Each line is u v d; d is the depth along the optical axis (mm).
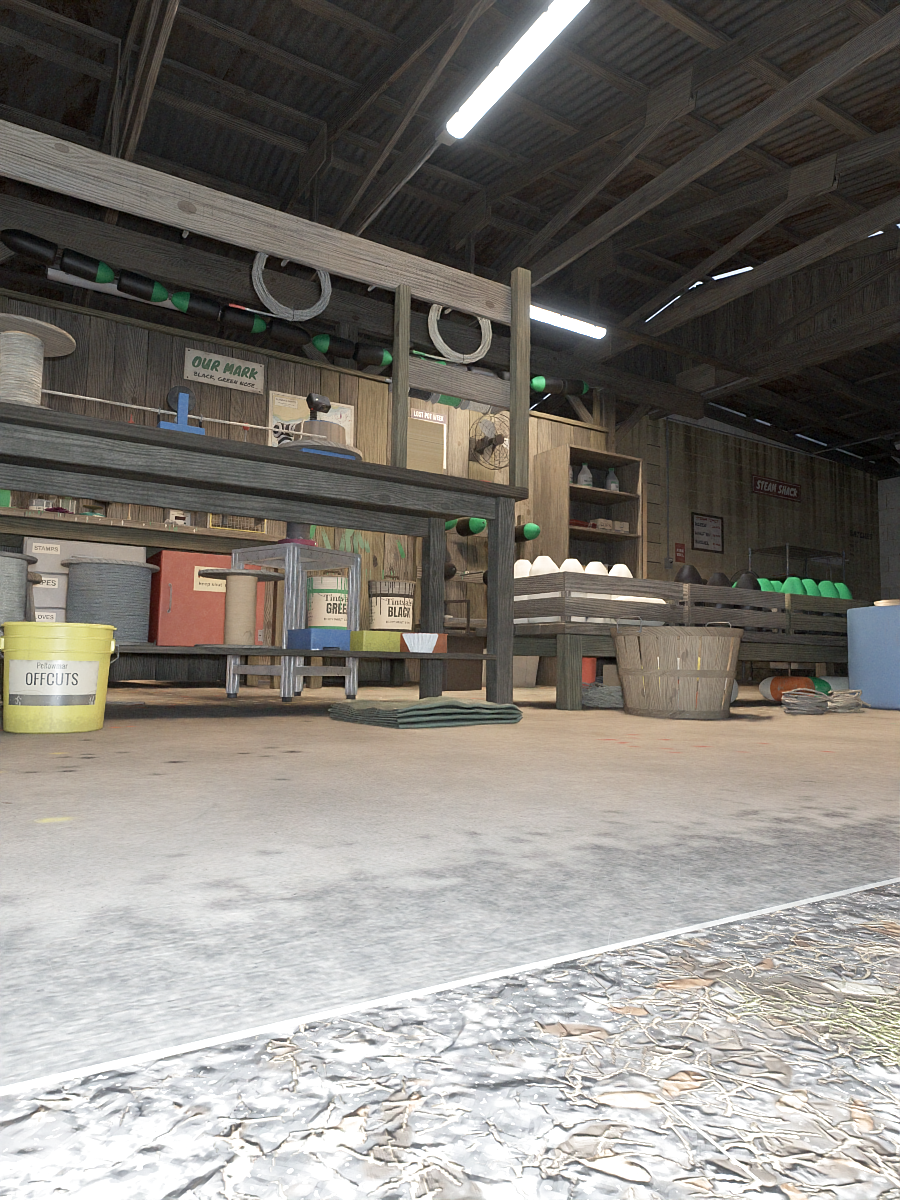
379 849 700
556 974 427
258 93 4975
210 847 696
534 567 3133
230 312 4777
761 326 6727
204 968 426
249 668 3142
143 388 4607
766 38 3689
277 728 1880
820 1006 393
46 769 1145
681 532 8053
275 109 5064
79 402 4419
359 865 645
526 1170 262
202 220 2252
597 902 557
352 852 687
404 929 493
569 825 819
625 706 2689
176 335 4734
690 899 568
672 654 2513
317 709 2609
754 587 3581
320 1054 336
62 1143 271
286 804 907
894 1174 263
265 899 549
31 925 488
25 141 2021
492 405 2773
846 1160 270
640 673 2579
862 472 9877
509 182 5545
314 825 796
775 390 8011
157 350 4665
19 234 4196
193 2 4157
